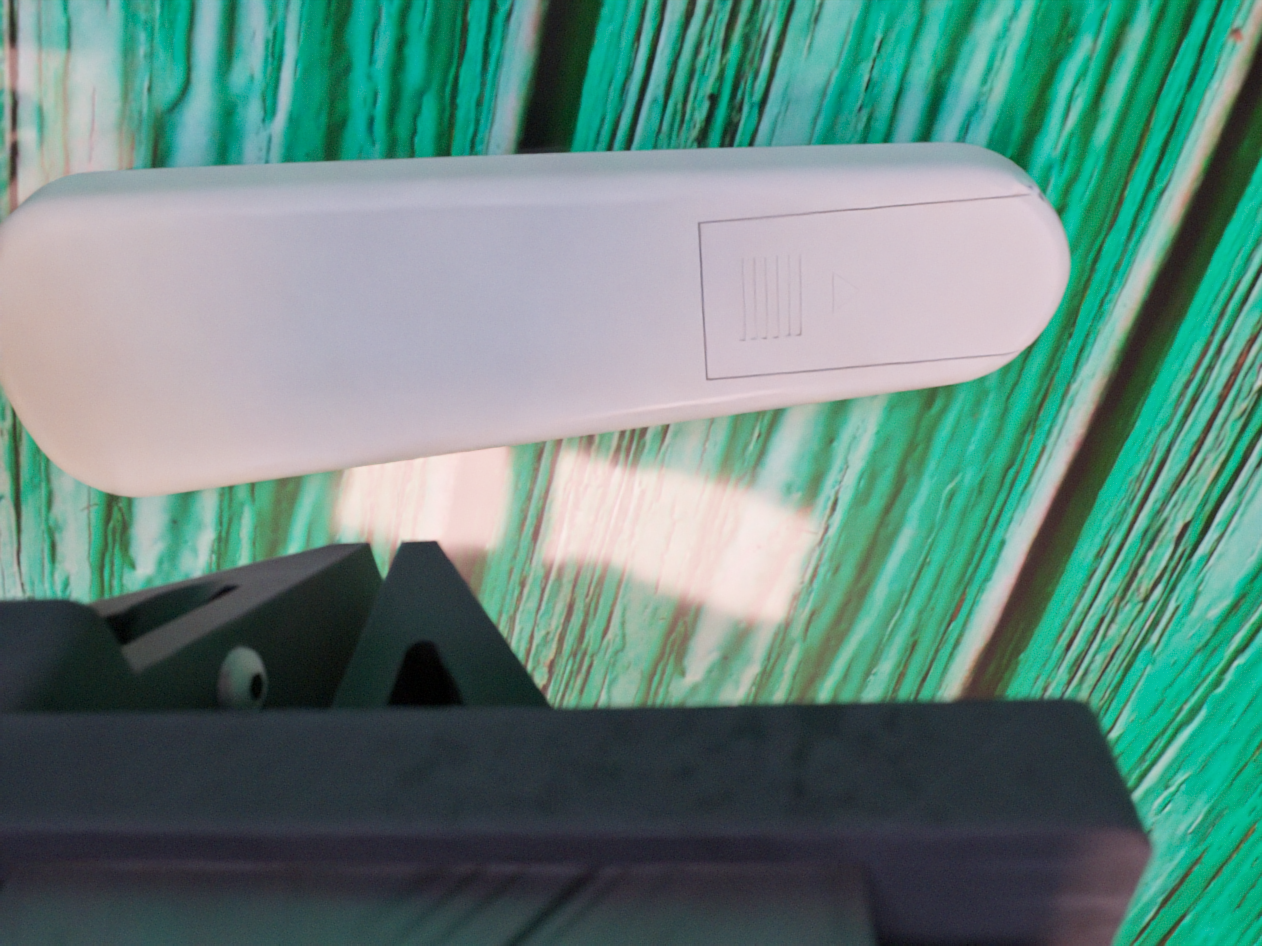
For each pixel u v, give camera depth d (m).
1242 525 0.190
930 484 0.186
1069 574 0.194
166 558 0.192
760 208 0.141
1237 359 0.176
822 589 0.195
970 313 0.148
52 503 0.186
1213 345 0.175
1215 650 0.202
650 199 0.141
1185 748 0.213
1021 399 0.179
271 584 0.083
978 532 0.190
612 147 0.160
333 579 0.091
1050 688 0.206
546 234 0.142
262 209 0.140
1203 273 0.169
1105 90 0.157
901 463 0.184
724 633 0.199
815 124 0.159
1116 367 0.176
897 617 0.198
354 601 0.096
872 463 0.184
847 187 0.141
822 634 0.200
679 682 0.204
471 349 0.149
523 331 0.148
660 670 0.203
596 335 0.149
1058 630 0.200
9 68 0.154
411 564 0.097
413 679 0.088
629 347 0.149
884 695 0.206
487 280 0.145
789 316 0.148
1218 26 0.153
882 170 0.141
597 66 0.155
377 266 0.144
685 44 0.154
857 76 0.156
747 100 0.157
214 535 0.189
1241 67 0.156
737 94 0.157
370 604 0.101
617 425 0.156
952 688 0.206
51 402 0.151
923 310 0.148
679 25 0.153
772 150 0.148
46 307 0.145
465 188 0.141
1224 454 0.184
